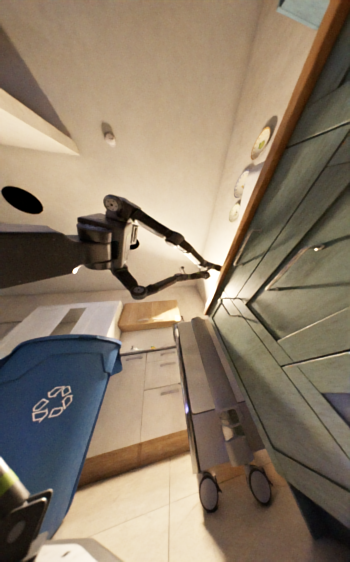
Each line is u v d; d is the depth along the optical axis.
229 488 0.502
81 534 0.450
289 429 0.337
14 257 0.323
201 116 1.305
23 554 0.136
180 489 0.553
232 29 1.005
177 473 0.663
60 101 1.111
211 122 1.346
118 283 2.917
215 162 1.597
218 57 1.082
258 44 1.002
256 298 0.422
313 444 0.281
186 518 0.424
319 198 0.235
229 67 1.126
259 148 1.055
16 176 1.401
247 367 0.498
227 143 1.487
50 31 0.904
